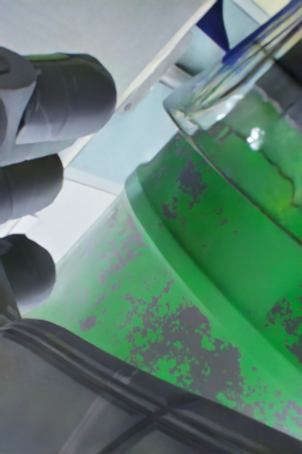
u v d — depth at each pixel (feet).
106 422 0.298
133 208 1.414
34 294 0.639
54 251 3.249
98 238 1.466
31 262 0.637
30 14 0.682
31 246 0.643
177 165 1.405
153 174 1.448
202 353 1.286
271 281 1.258
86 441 0.294
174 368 1.299
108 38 0.763
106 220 1.487
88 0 0.712
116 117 2.883
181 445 0.294
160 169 1.438
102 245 1.444
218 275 1.287
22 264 0.634
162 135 3.140
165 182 1.404
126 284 1.365
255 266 1.268
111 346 1.348
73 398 0.302
